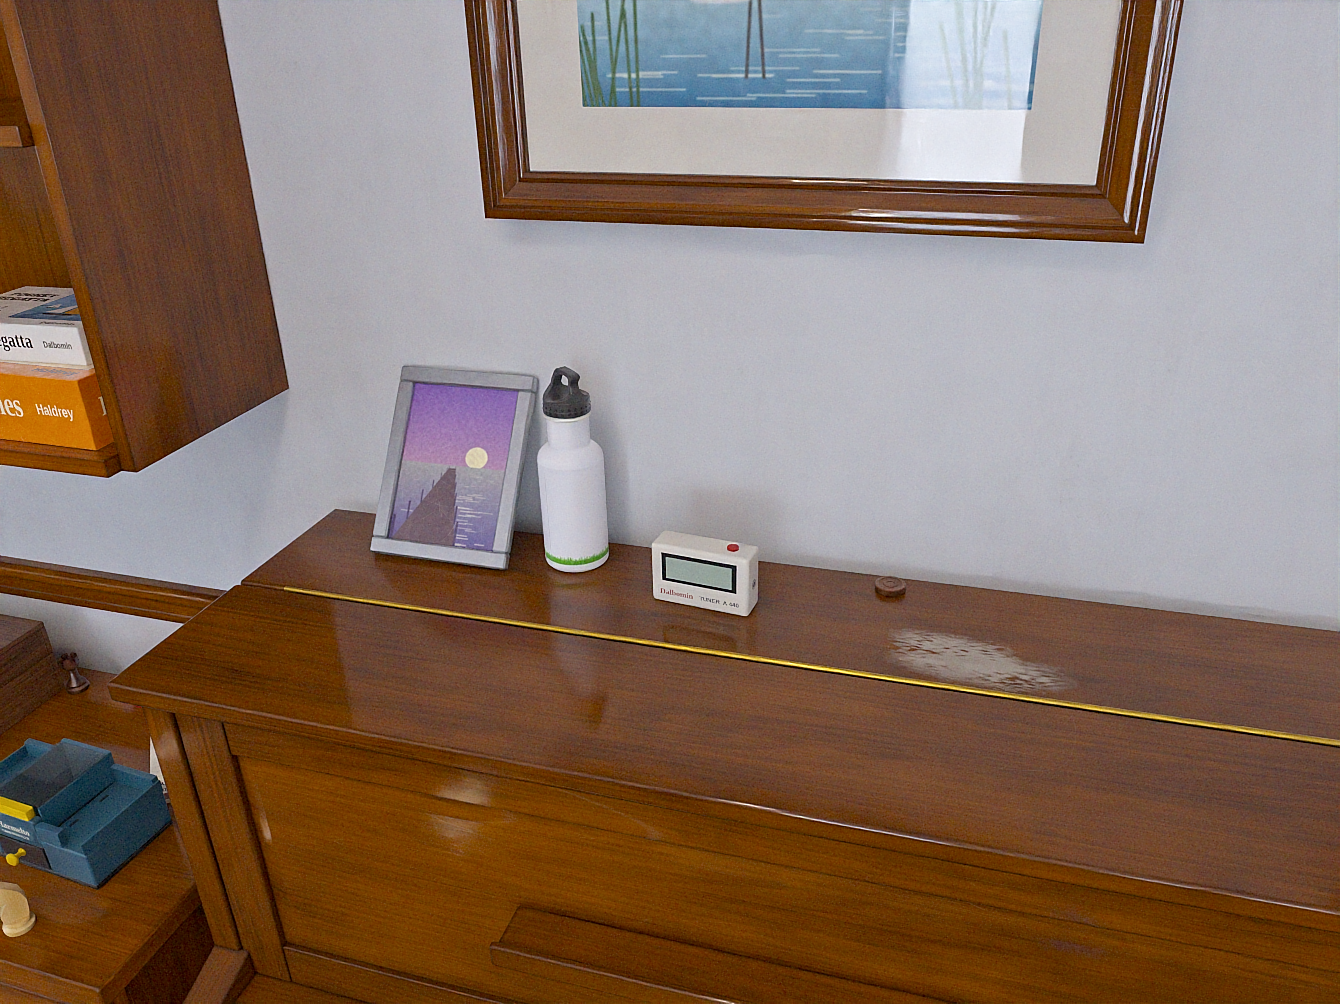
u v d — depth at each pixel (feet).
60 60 3.000
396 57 3.480
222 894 3.609
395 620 3.483
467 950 3.371
